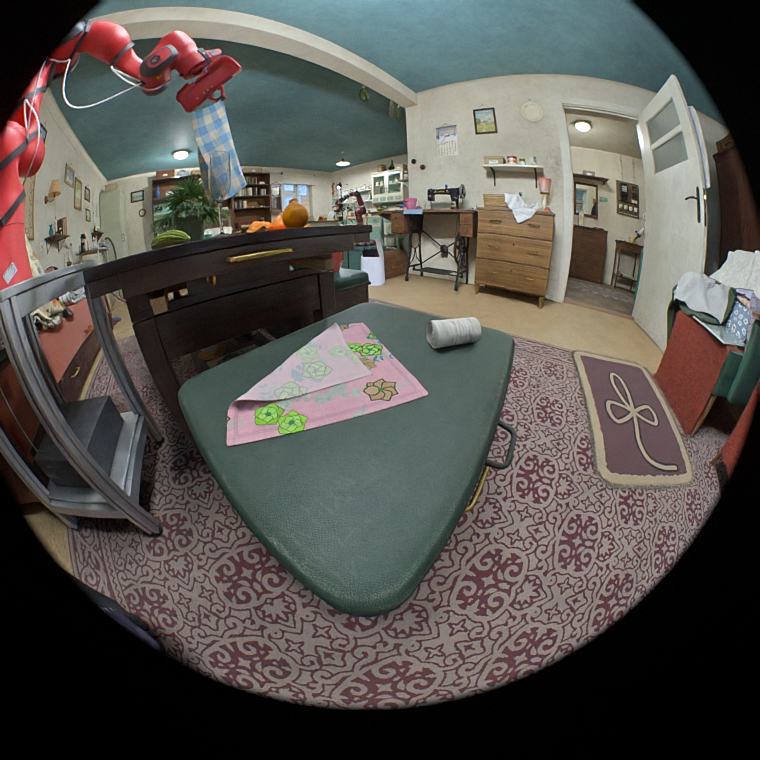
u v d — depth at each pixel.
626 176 1.748
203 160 0.448
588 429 0.478
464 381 0.253
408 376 0.263
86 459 0.128
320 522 0.108
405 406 0.219
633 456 0.278
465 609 0.133
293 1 0.548
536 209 1.415
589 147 2.053
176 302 0.358
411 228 2.428
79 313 0.664
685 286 0.346
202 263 0.300
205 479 0.420
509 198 1.563
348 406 0.219
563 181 1.419
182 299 0.367
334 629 0.115
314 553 0.086
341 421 0.201
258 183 4.793
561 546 0.185
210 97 0.371
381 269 2.340
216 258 0.316
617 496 0.208
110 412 0.320
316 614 0.146
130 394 0.406
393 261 2.665
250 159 4.119
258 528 0.099
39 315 0.242
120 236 2.459
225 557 0.229
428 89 1.915
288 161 4.782
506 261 1.715
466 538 0.302
